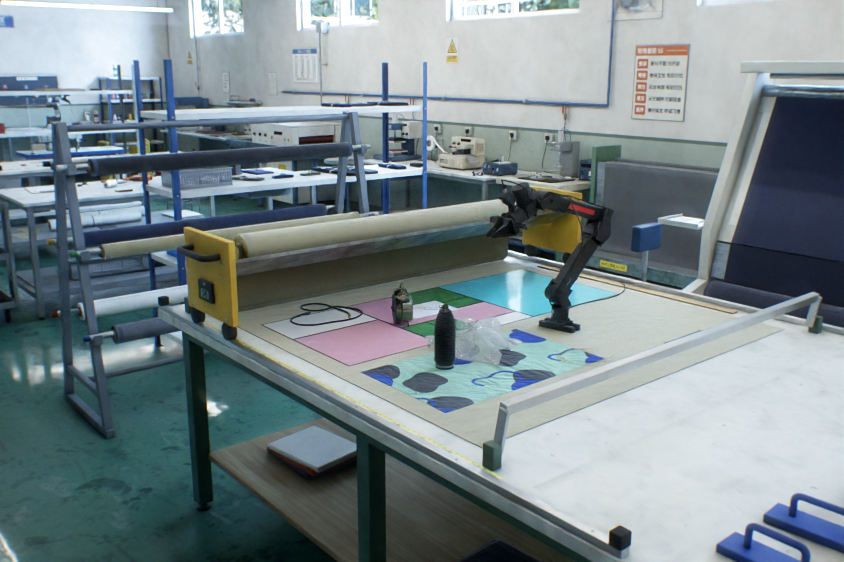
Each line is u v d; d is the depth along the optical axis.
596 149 6.956
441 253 3.691
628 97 7.127
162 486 3.548
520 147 8.192
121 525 3.242
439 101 9.012
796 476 1.876
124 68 13.712
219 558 3.027
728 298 4.296
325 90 10.673
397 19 9.348
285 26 11.179
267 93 11.814
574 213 2.834
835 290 4.060
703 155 6.660
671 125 6.844
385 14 9.499
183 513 3.333
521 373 2.502
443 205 9.223
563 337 2.843
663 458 1.963
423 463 1.988
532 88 7.953
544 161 7.977
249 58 12.060
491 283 3.557
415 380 2.442
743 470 1.904
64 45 13.046
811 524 1.641
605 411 2.233
